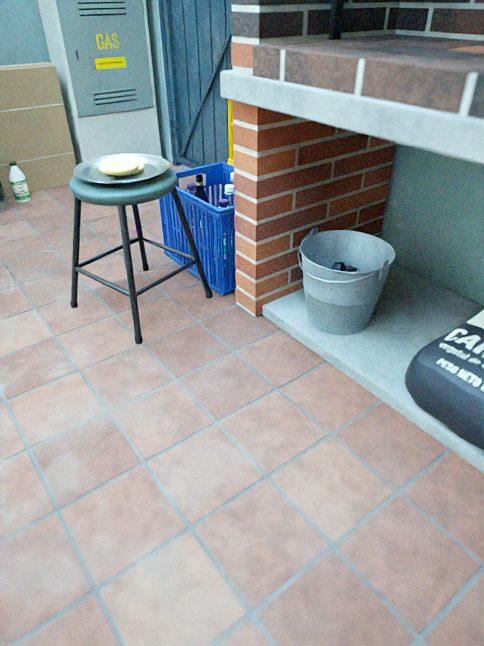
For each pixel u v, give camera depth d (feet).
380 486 3.441
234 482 3.475
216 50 7.533
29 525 3.212
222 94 4.113
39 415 4.033
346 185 5.115
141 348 4.780
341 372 4.466
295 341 4.863
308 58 3.265
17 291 5.698
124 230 4.390
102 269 6.138
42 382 4.373
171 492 3.408
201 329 5.042
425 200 5.351
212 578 2.909
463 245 5.172
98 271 6.095
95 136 8.704
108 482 3.489
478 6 3.846
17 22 7.775
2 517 3.253
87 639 2.639
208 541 3.104
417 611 2.750
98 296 5.611
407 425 3.920
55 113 8.142
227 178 6.341
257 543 3.092
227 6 6.974
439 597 2.812
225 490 3.420
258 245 4.731
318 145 4.586
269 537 3.125
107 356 4.678
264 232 4.697
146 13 8.256
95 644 2.618
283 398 4.186
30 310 5.372
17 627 2.691
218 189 6.465
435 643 2.615
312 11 3.849
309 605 2.779
